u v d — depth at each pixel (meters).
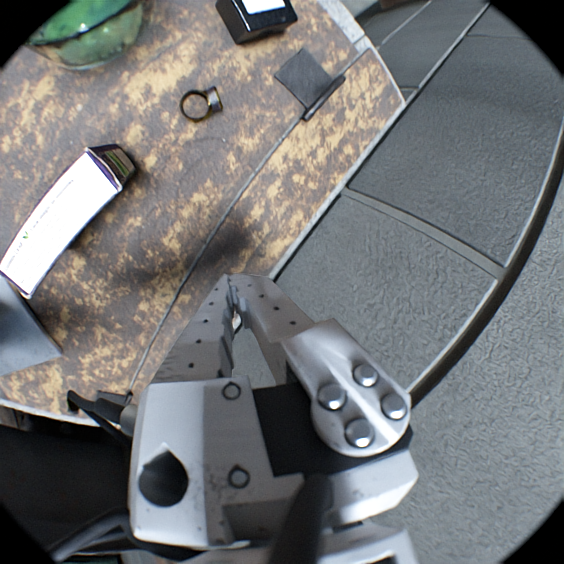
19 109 0.062
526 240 0.107
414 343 0.148
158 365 0.247
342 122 0.181
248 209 0.196
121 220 0.149
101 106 0.097
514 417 0.082
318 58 0.135
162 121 0.124
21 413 0.528
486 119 0.136
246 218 0.200
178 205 0.165
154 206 0.157
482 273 0.126
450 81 0.172
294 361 0.054
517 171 0.113
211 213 0.182
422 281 0.158
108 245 0.153
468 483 0.083
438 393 0.124
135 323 0.203
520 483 0.059
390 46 0.275
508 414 0.085
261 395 0.054
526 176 0.107
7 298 0.113
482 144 0.139
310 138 0.180
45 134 0.085
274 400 0.053
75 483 0.196
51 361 0.171
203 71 0.114
